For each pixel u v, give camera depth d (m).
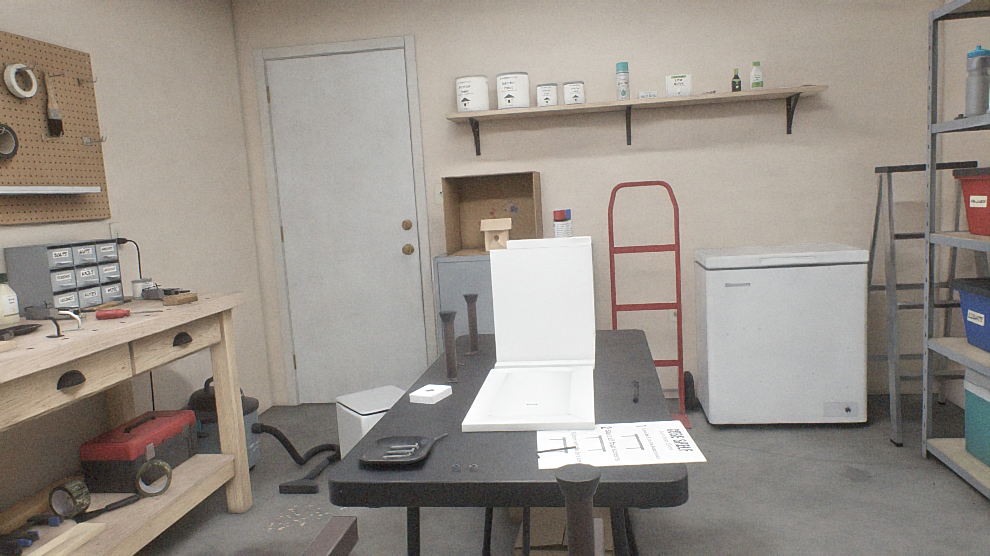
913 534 2.357
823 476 2.851
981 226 2.633
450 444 1.339
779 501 2.655
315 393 4.297
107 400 2.851
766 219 3.813
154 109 3.303
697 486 2.829
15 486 2.446
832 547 2.306
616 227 3.925
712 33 3.726
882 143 3.685
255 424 3.156
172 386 3.351
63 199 2.688
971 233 2.719
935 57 2.783
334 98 4.042
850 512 2.536
